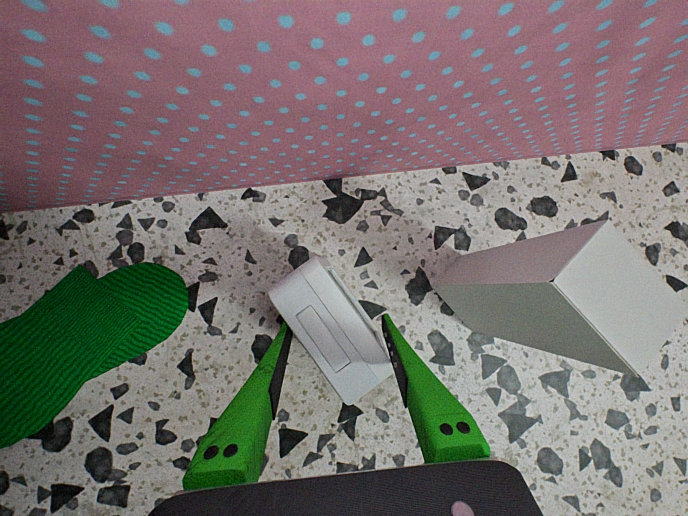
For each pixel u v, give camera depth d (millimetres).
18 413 214
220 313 239
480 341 253
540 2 102
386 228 256
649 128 236
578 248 124
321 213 253
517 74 142
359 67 122
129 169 187
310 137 177
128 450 224
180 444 228
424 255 256
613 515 248
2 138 138
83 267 232
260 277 244
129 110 130
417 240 257
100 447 223
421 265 255
